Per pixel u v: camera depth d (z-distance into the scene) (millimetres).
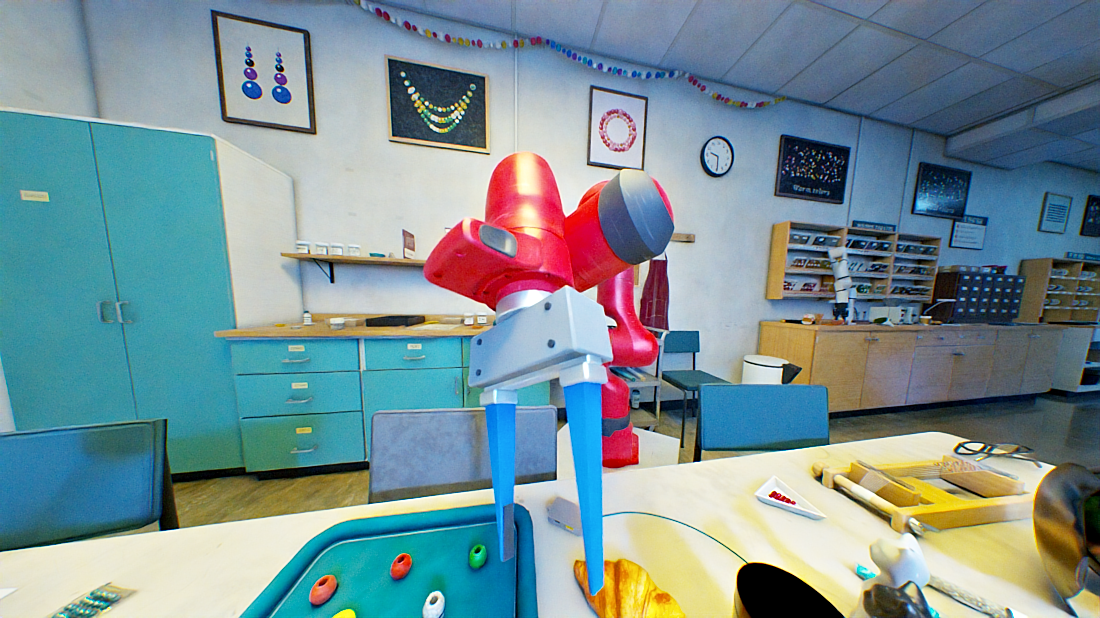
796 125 2359
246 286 1344
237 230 1300
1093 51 1831
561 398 2167
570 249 275
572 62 1899
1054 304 3330
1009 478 389
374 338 1358
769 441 719
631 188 231
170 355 1242
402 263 1697
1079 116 2185
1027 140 2503
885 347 2224
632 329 652
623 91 1999
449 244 158
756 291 2466
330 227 1697
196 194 1199
